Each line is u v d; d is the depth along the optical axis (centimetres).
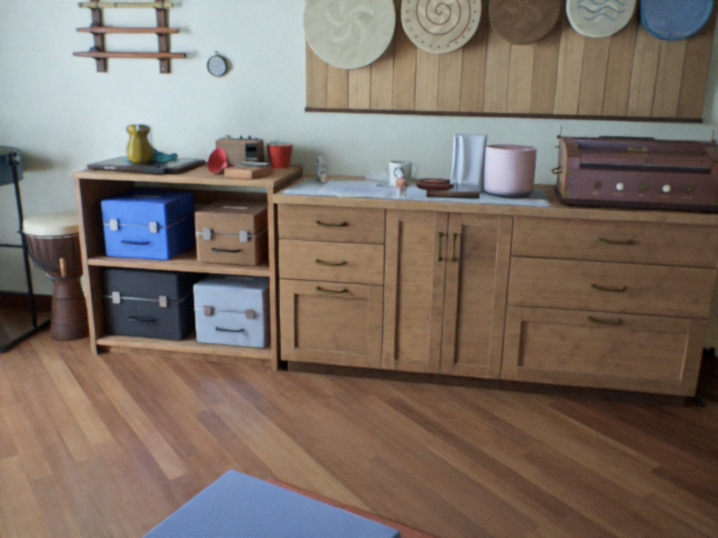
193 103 320.4
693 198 246.4
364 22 288.6
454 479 222.7
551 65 287.3
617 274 257.4
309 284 280.1
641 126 289.6
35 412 260.4
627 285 257.9
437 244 266.1
